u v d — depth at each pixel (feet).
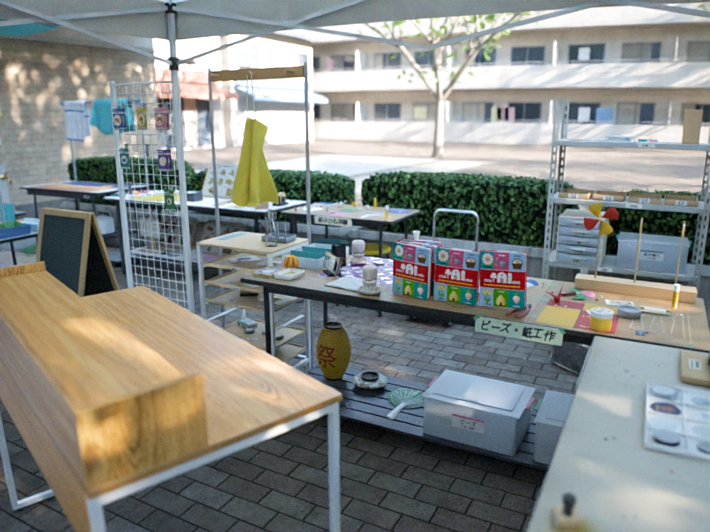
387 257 14.234
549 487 3.548
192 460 3.668
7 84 20.746
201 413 3.641
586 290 7.655
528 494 7.098
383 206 15.563
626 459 3.828
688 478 3.602
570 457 3.866
